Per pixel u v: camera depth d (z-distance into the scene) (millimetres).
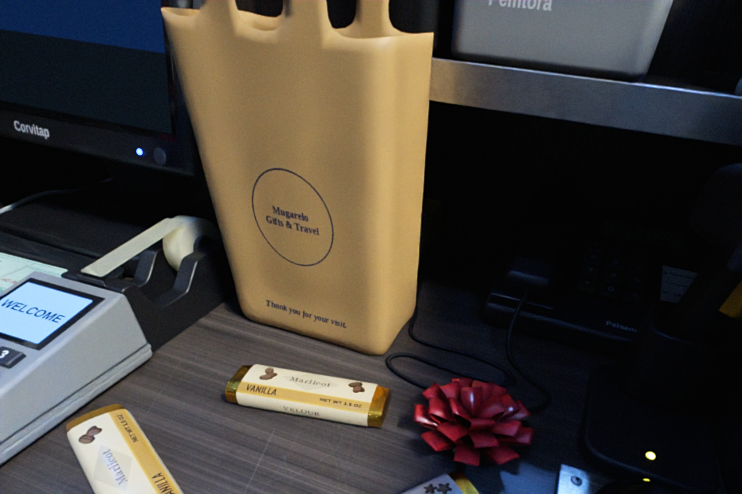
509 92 265
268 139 259
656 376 293
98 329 278
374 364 347
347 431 289
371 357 354
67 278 305
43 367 251
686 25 378
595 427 288
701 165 436
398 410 309
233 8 221
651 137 436
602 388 321
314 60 222
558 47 251
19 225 431
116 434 250
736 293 232
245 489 249
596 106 254
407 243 329
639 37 236
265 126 255
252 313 367
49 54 339
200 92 255
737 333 326
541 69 263
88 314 274
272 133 256
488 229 557
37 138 378
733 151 420
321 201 275
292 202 282
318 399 287
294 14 211
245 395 289
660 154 443
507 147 489
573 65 254
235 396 291
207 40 236
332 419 290
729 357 327
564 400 331
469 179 526
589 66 251
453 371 344
